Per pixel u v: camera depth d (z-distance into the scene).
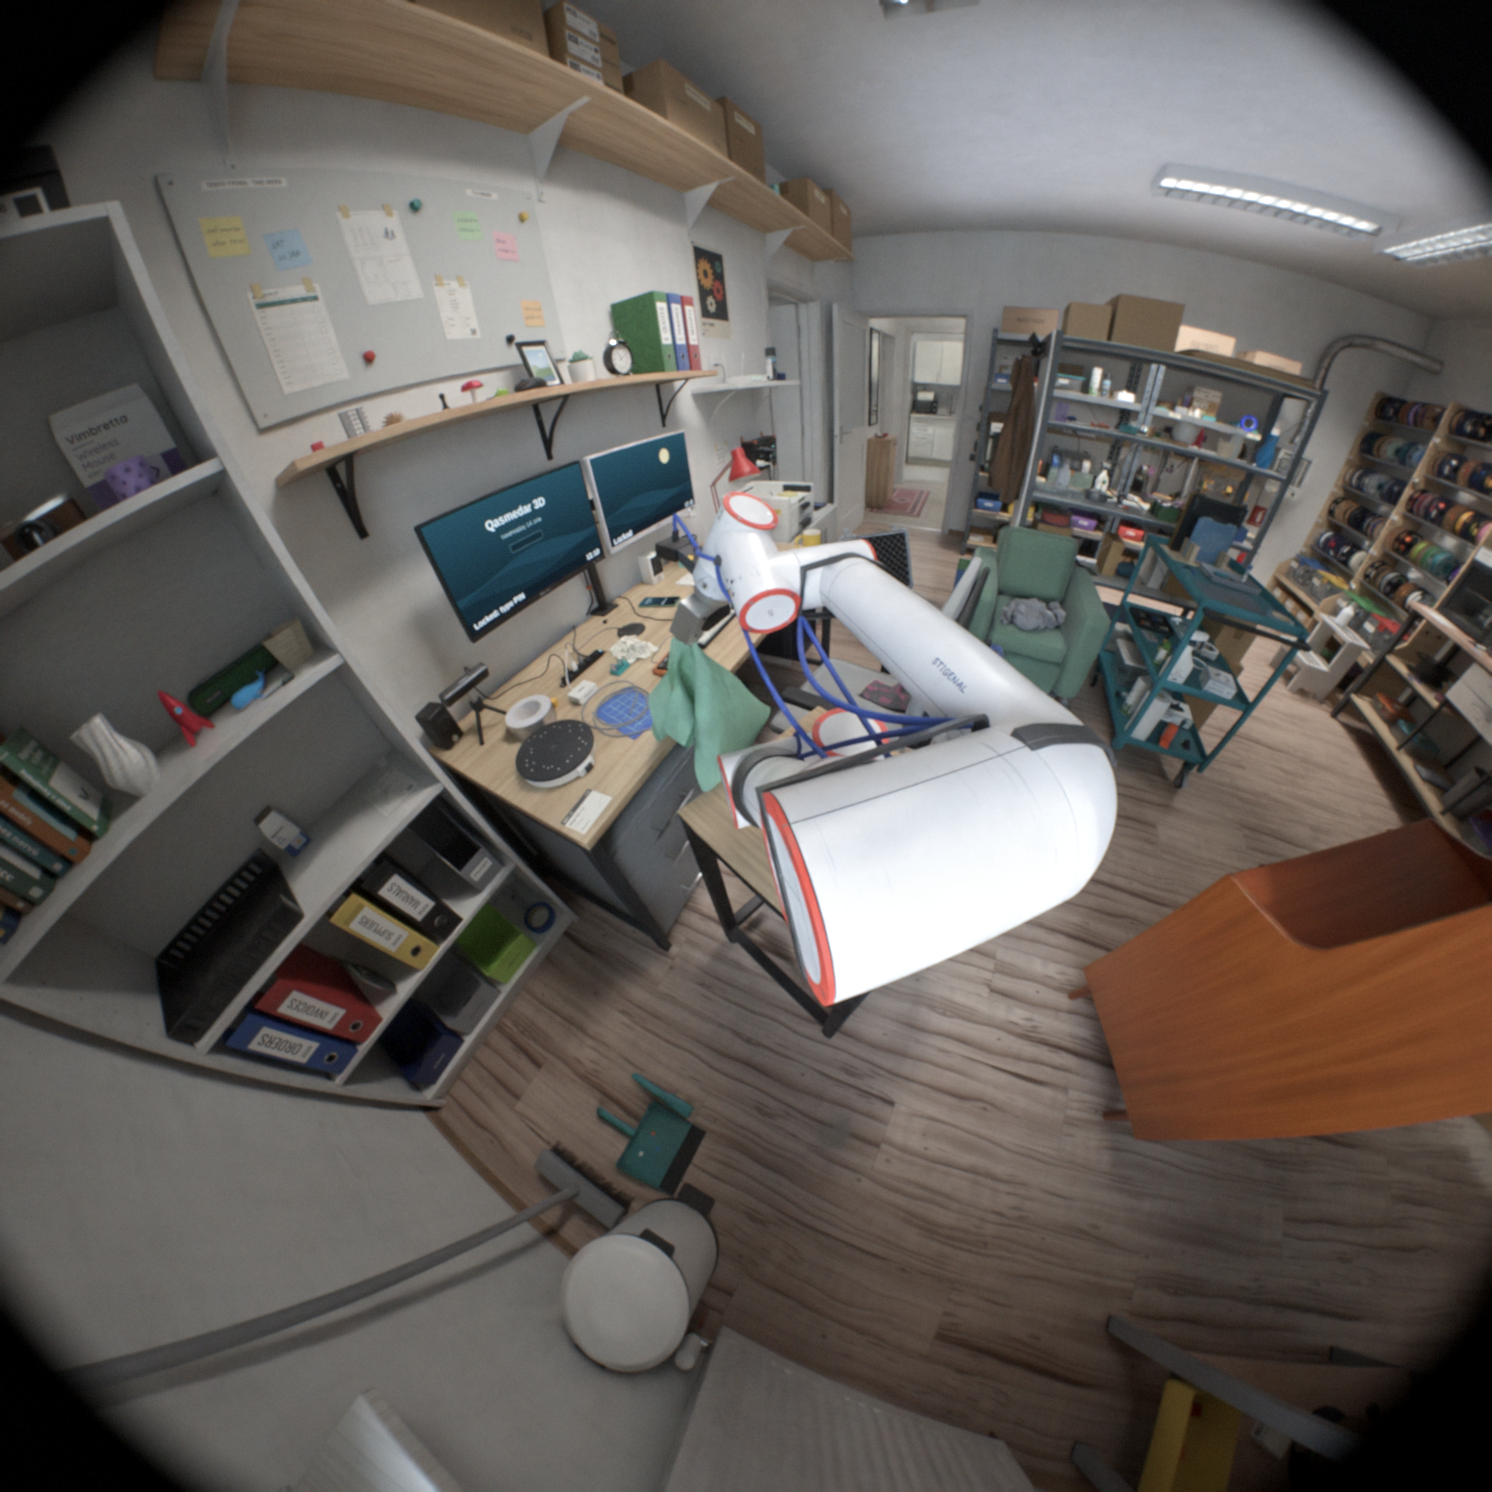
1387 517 1.360
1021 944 1.191
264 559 0.512
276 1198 0.328
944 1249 0.650
